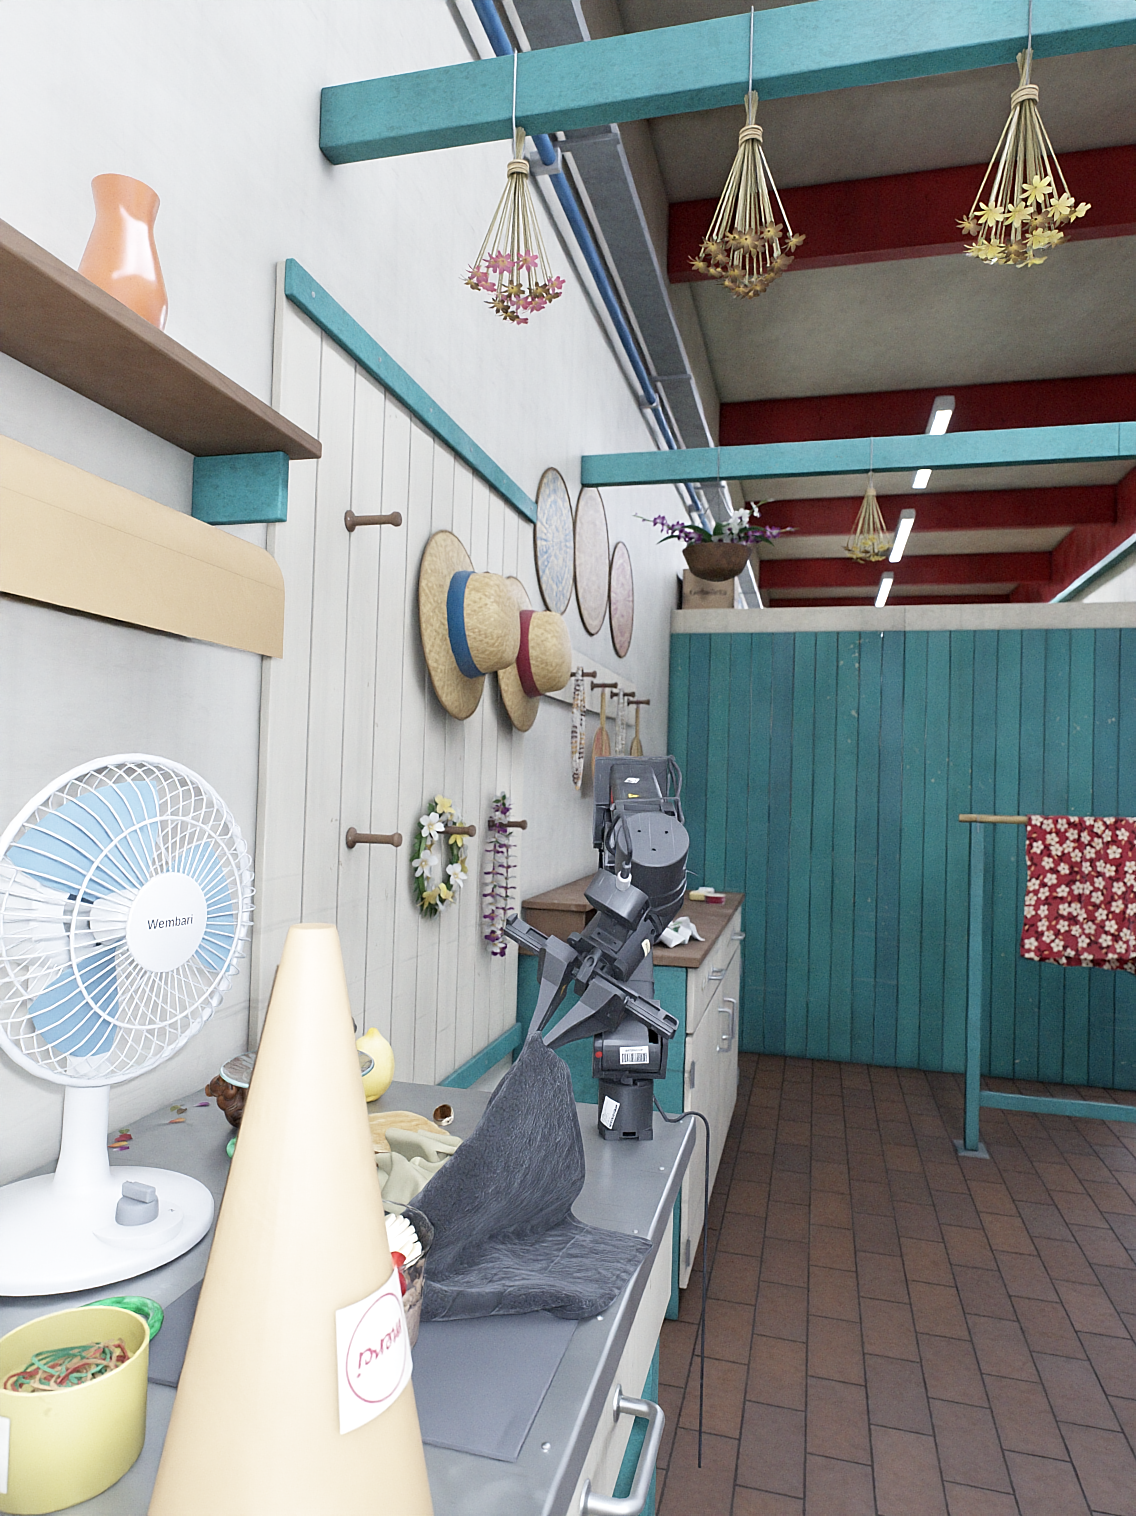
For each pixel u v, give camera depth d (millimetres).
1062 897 3317
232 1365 431
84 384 926
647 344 3705
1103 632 4217
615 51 1275
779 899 4539
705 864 4633
